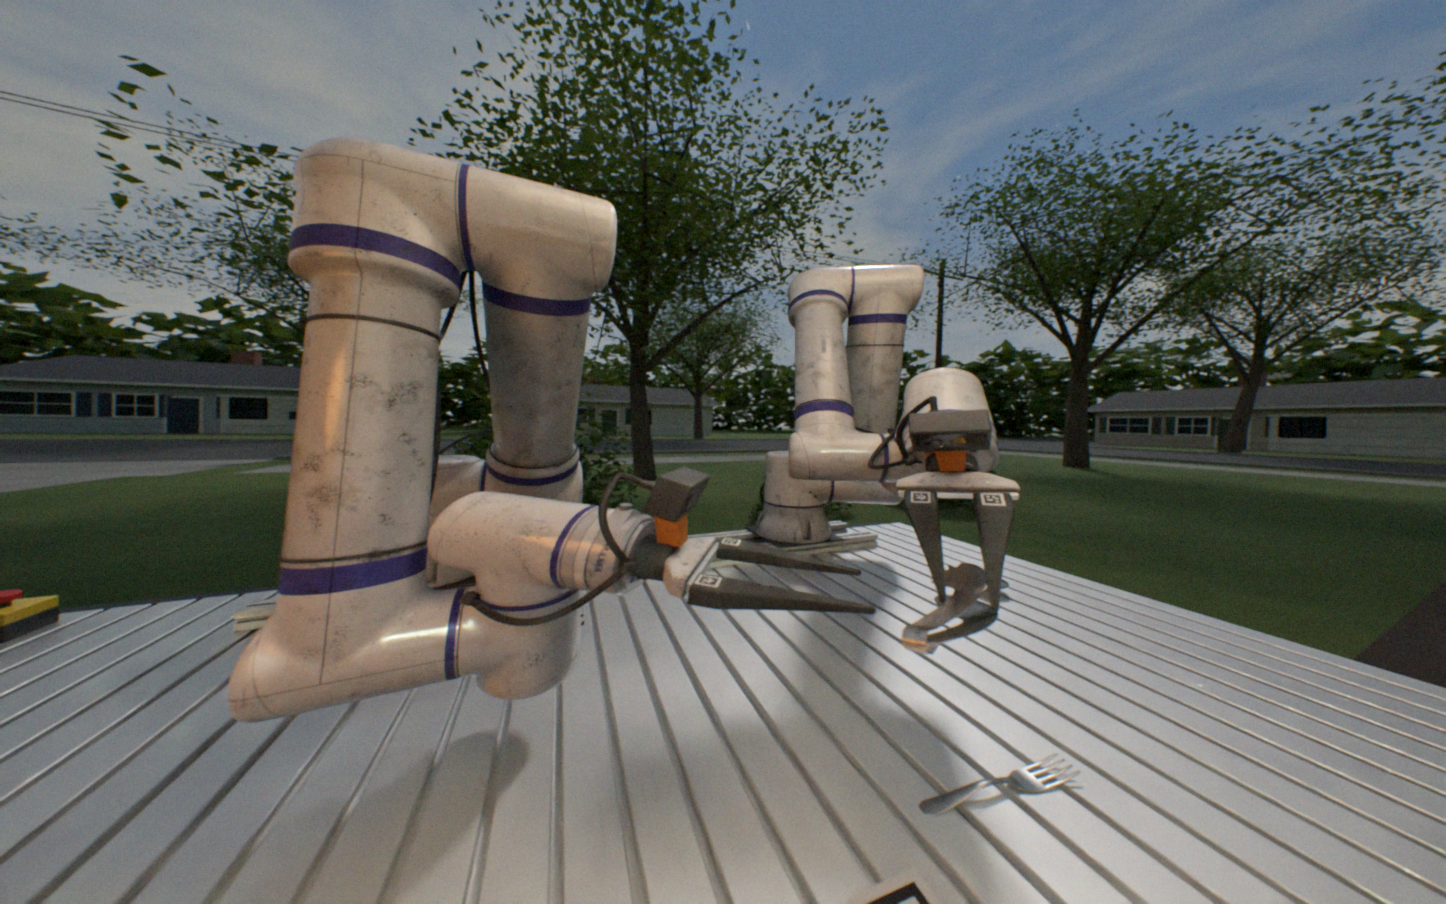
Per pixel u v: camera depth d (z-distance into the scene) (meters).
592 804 0.333
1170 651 0.581
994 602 0.300
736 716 0.436
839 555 0.982
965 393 0.487
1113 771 0.375
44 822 0.312
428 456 0.387
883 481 0.593
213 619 0.623
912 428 0.376
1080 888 0.279
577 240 0.435
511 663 0.367
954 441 0.370
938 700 0.468
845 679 0.503
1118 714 0.450
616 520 0.360
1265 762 0.388
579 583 0.340
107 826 0.309
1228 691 0.493
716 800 0.339
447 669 0.342
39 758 0.368
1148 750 0.400
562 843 0.303
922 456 0.452
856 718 0.437
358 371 0.342
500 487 0.714
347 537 0.324
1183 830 0.321
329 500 0.323
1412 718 0.452
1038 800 0.344
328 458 0.326
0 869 0.278
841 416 0.625
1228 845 0.309
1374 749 0.406
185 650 0.550
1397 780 0.370
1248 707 0.465
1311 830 0.322
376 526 0.336
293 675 0.299
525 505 0.378
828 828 0.317
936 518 0.377
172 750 0.379
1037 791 0.351
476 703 0.449
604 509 0.325
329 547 0.318
